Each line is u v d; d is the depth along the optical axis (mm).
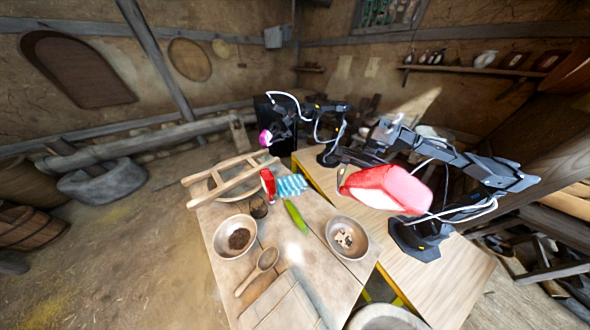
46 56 962
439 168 1587
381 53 1543
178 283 822
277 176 770
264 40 1934
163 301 758
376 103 1695
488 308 740
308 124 2357
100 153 1165
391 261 507
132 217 1162
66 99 1141
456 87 1235
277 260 448
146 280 829
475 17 1002
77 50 1037
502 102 1079
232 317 345
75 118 1225
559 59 767
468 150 1346
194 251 964
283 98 1484
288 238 504
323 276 415
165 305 745
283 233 518
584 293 631
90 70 1117
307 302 327
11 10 819
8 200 999
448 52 1179
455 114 1315
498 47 985
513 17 890
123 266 883
